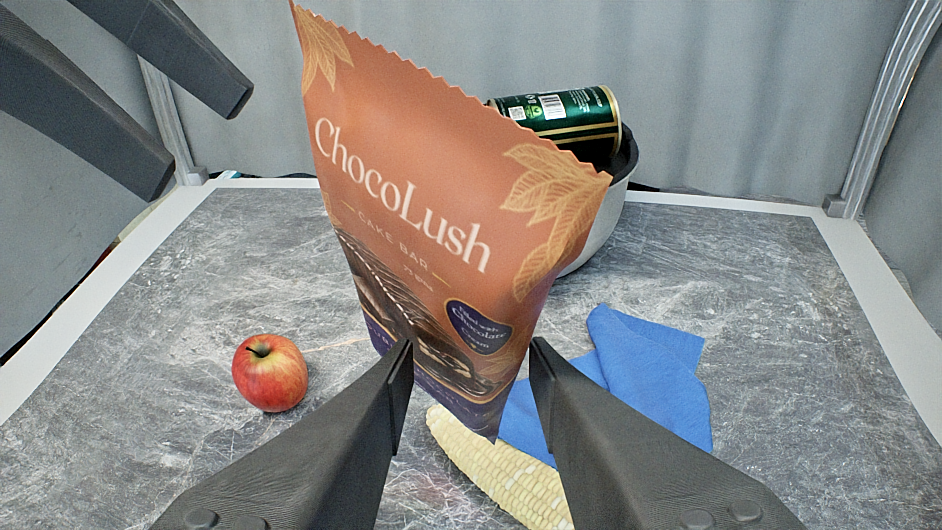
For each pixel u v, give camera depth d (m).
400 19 0.660
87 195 0.655
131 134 0.101
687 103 0.649
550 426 0.119
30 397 0.455
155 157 0.105
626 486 0.063
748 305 0.518
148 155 0.104
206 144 0.846
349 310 0.556
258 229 0.704
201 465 0.399
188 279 0.620
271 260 0.641
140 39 0.133
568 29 0.625
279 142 0.806
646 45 0.616
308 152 0.805
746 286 0.542
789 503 0.330
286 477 0.066
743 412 0.409
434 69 0.688
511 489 0.336
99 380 0.479
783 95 0.609
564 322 0.521
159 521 0.051
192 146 0.844
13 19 0.084
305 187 0.800
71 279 0.624
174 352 0.514
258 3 0.664
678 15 0.572
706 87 0.632
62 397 0.457
